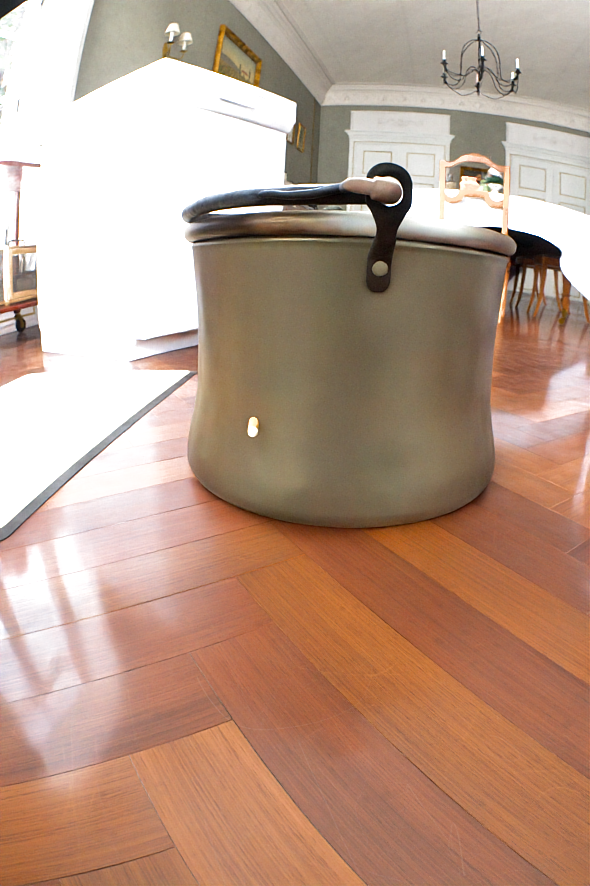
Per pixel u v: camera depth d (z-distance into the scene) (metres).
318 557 0.480
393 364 0.474
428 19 4.030
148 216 1.104
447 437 0.524
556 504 0.600
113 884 0.168
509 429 0.864
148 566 0.448
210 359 0.541
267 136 1.375
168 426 0.807
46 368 1.250
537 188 7.196
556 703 0.308
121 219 1.140
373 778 0.258
